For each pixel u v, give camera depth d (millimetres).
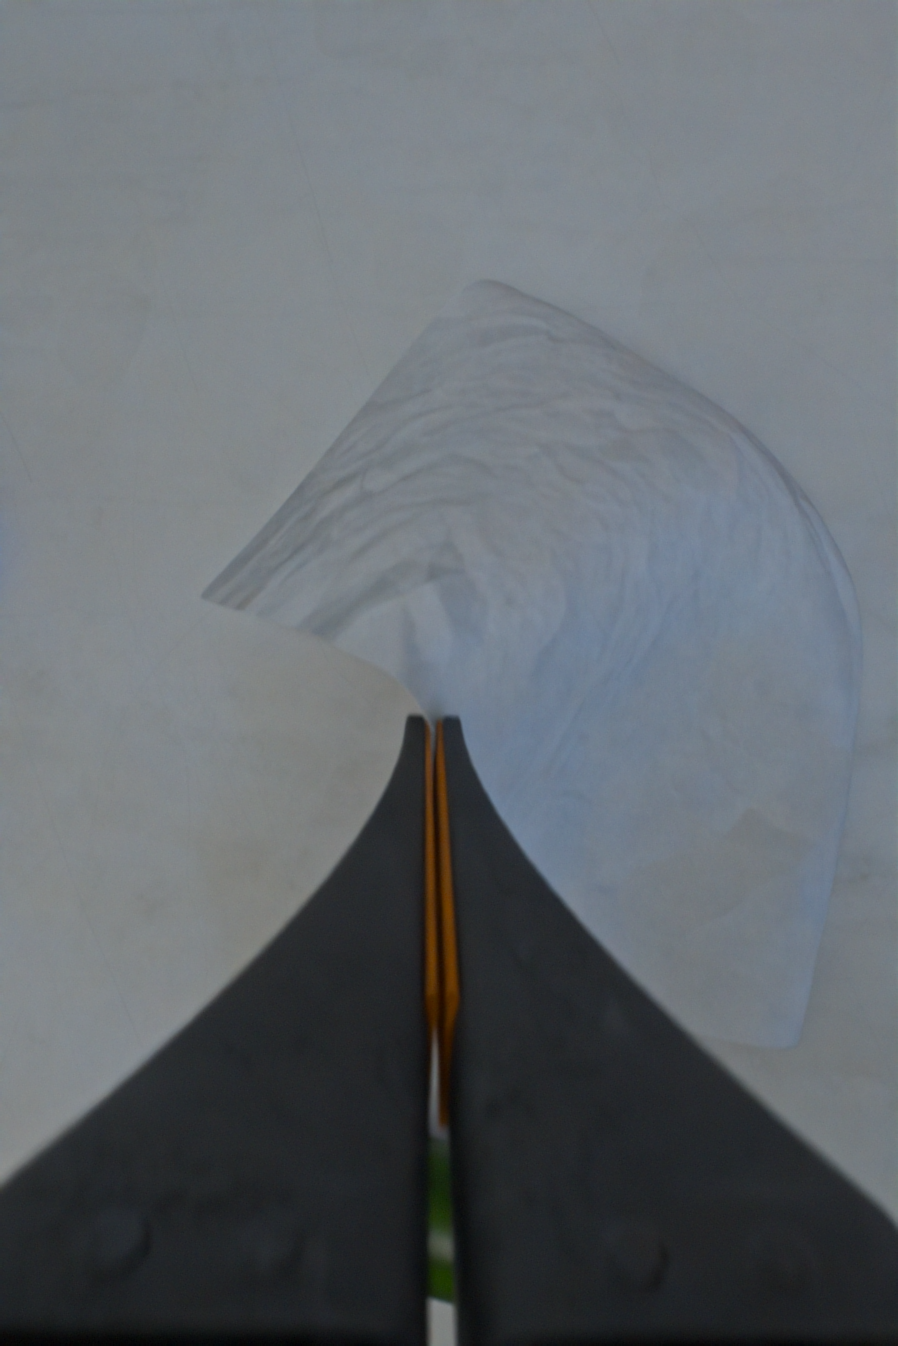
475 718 194
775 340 322
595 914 291
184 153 388
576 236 343
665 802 285
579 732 255
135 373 388
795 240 322
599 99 343
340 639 186
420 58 363
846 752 286
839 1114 303
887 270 314
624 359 286
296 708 360
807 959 280
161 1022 368
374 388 360
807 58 325
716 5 334
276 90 379
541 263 346
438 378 293
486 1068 91
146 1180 75
